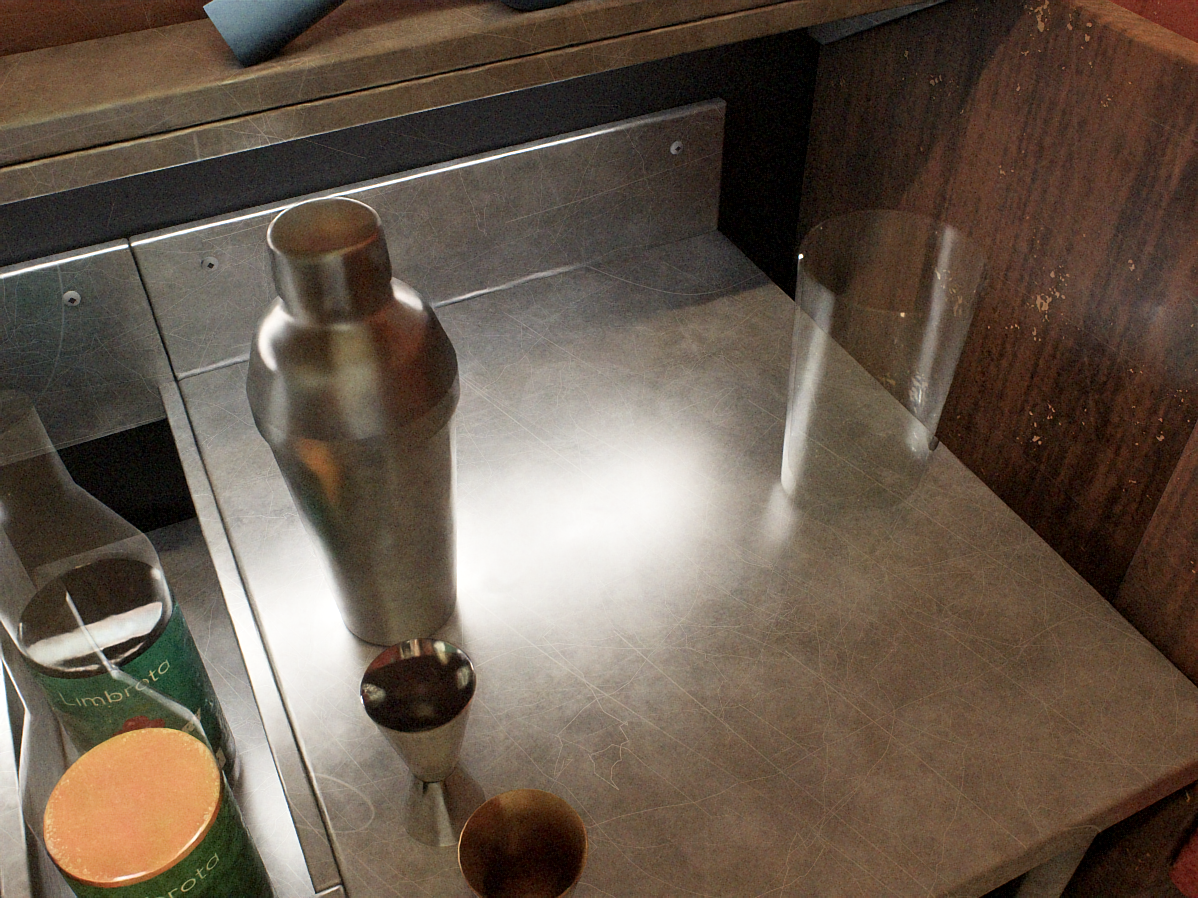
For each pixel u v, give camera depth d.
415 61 0.472
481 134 0.725
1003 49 0.639
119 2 0.509
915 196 0.750
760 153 0.838
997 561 0.603
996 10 0.635
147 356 0.702
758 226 0.883
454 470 0.516
